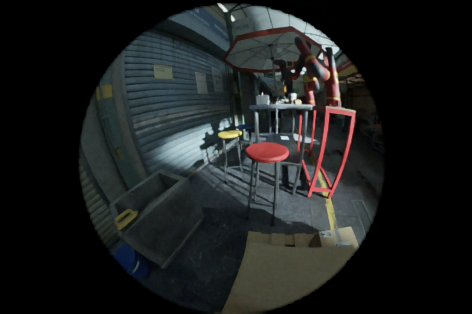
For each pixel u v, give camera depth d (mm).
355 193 851
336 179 824
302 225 780
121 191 751
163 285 394
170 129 1330
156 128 1136
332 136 3030
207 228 909
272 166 1790
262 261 243
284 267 210
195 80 1572
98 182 533
